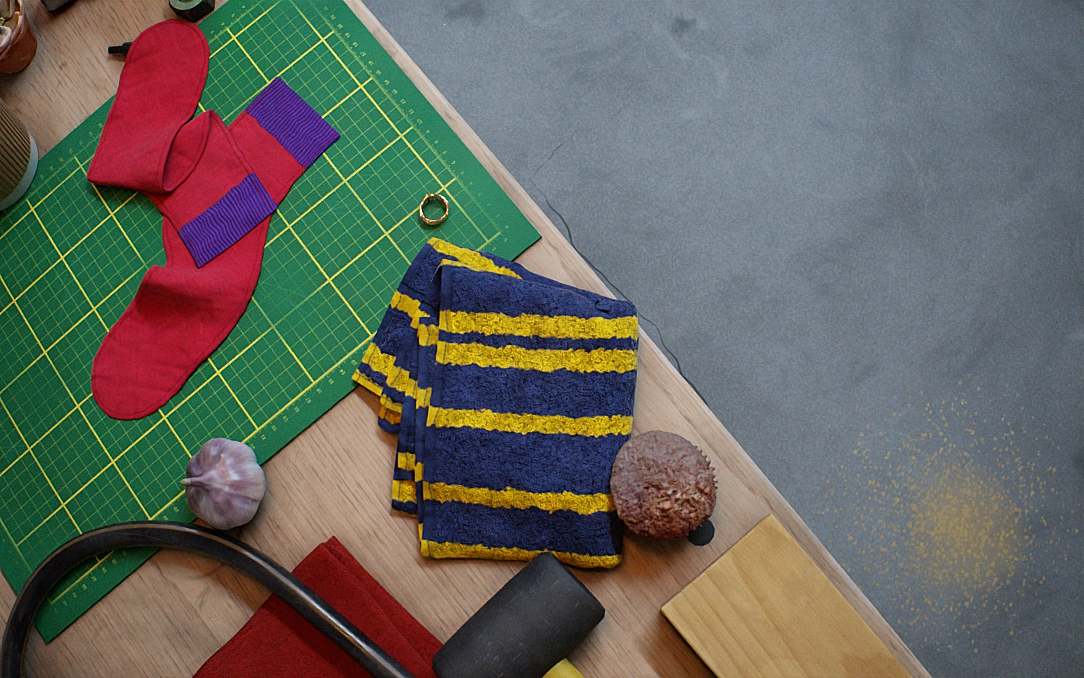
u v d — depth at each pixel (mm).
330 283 784
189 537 740
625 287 1669
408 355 752
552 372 727
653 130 1712
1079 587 1517
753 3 1736
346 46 819
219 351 783
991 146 1654
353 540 752
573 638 682
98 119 830
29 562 768
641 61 1735
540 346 730
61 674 753
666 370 753
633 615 724
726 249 1665
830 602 677
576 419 719
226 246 793
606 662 720
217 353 783
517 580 693
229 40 830
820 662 670
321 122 806
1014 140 1652
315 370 773
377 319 776
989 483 1560
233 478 724
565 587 677
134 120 823
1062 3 1687
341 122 807
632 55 1739
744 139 1695
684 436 743
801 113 1694
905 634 1533
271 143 807
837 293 1636
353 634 709
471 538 731
